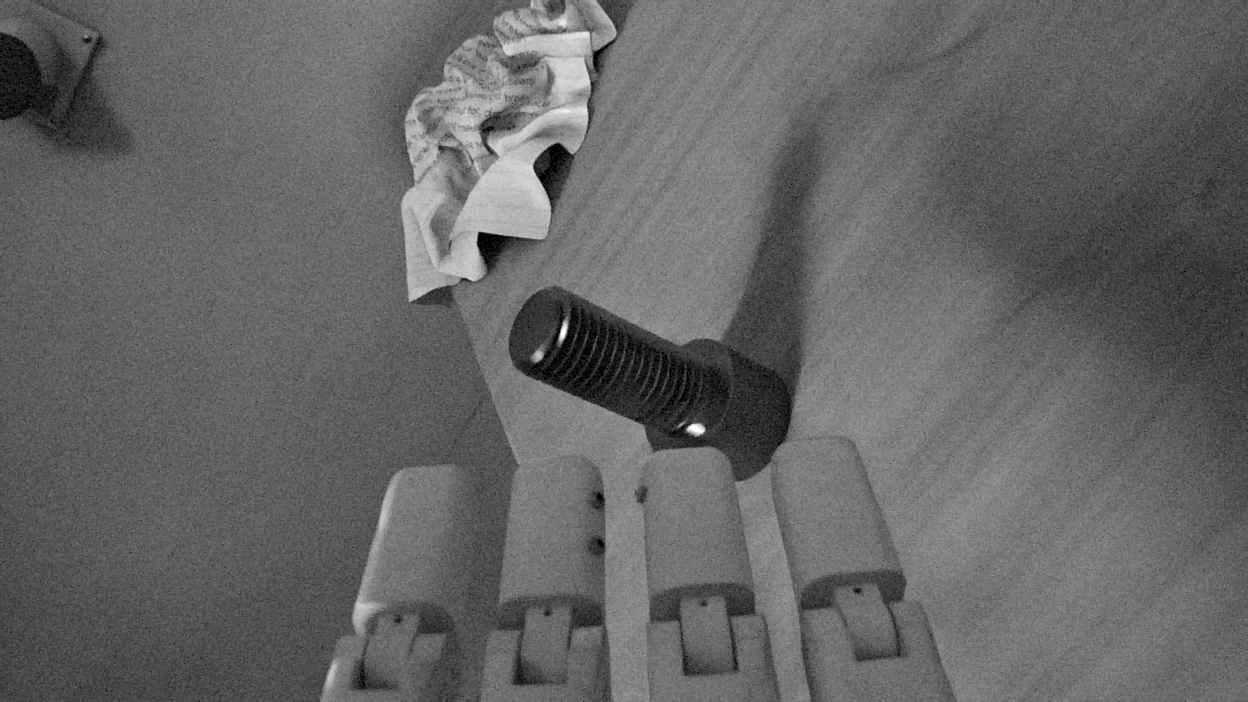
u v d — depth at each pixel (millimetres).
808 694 169
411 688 98
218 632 811
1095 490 138
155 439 682
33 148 535
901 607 103
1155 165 148
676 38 315
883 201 202
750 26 278
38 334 602
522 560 114
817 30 247
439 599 111
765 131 250
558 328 172
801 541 114
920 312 182
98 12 506
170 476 704
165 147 568
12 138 526
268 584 800
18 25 465
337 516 784
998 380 161
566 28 354
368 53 583
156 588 760
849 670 95
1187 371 131
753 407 194
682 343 245
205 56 546
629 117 321
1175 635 118
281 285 651
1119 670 123
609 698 103
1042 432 150
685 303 251
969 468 159
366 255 662
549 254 331
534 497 125
